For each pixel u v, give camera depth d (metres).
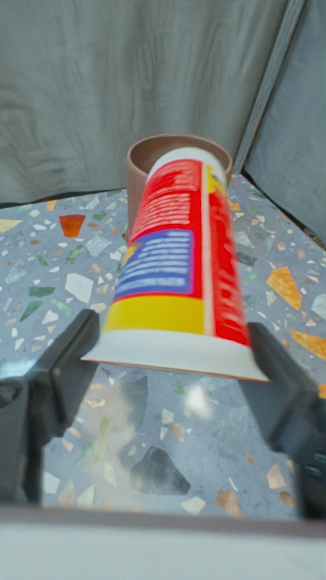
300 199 0.461
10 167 0.415
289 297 0.357
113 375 0.276
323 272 0.392
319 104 0.369
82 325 0.074
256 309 0.341
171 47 0.358
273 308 0.343
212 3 0.328
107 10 0.297
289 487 0.219
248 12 0.349
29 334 0.304
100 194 0.512
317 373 0.286
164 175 0.091
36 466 0.052
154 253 0.068
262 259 0.406
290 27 0.364
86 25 0.301
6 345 0.293
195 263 0.064
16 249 0.398
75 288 0.352
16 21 0.285
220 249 0.071
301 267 0.397
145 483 0.217
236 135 0.520
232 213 0.487
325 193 0.410
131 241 0.084
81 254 0.397
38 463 0.052
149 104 0.413
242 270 0.388
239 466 0.227
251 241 0.434
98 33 0.311
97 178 0.496
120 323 0.060
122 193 0.518
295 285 0.372
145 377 0.276
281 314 0.337
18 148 0.399
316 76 0.361
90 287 0.354
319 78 0.358
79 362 0.069
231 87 0.431
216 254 0.069
